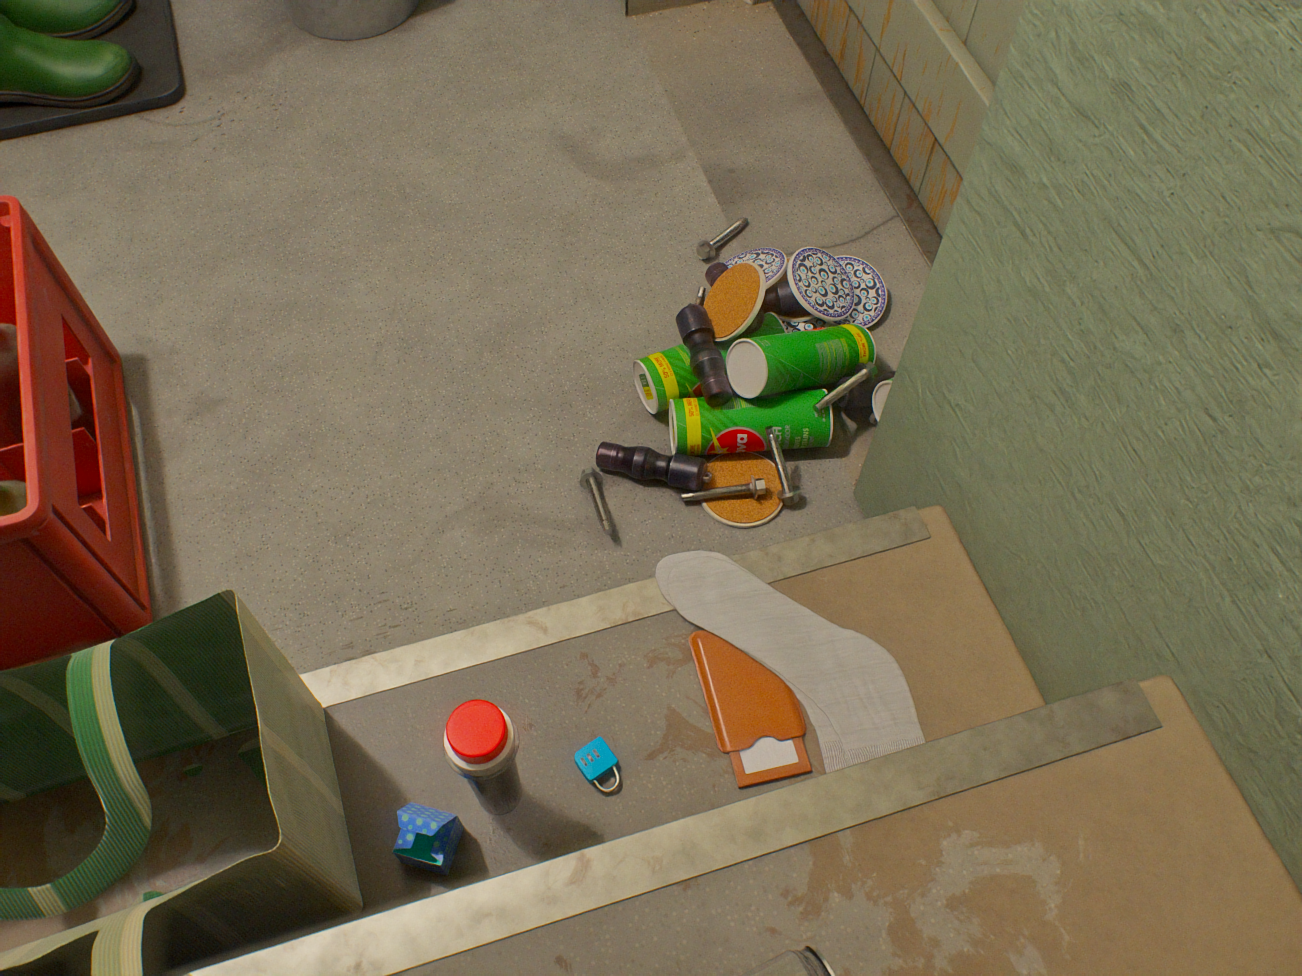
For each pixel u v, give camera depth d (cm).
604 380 131.2
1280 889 65.5
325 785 81.6
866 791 68.4
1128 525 73.5
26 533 91.6
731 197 147.4
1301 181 52.7
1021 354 81.3
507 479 123.8
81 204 146.4
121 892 82.8
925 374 97.6
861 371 122.7
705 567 96.7
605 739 89.1
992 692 91.3
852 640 93.3
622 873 65.8
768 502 121.4
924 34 129.6
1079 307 72.7
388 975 62.9
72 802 86.3
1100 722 70.8
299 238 143.2
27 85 153.3
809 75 160.7
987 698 91.1
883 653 92.8
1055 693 89.2
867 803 68.0
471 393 130.1
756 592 95.4
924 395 98.9
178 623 72.4
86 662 67.4
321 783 80.0
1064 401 77.3
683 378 124.1
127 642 72.6
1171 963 63.4
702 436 120.7
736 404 121.4
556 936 64.0
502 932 64.0
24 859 84.0
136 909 62.1
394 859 84.1
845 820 67.5
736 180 149.1
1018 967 63.2
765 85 159.5
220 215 145.4
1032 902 65.1
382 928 64.1
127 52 156.5
